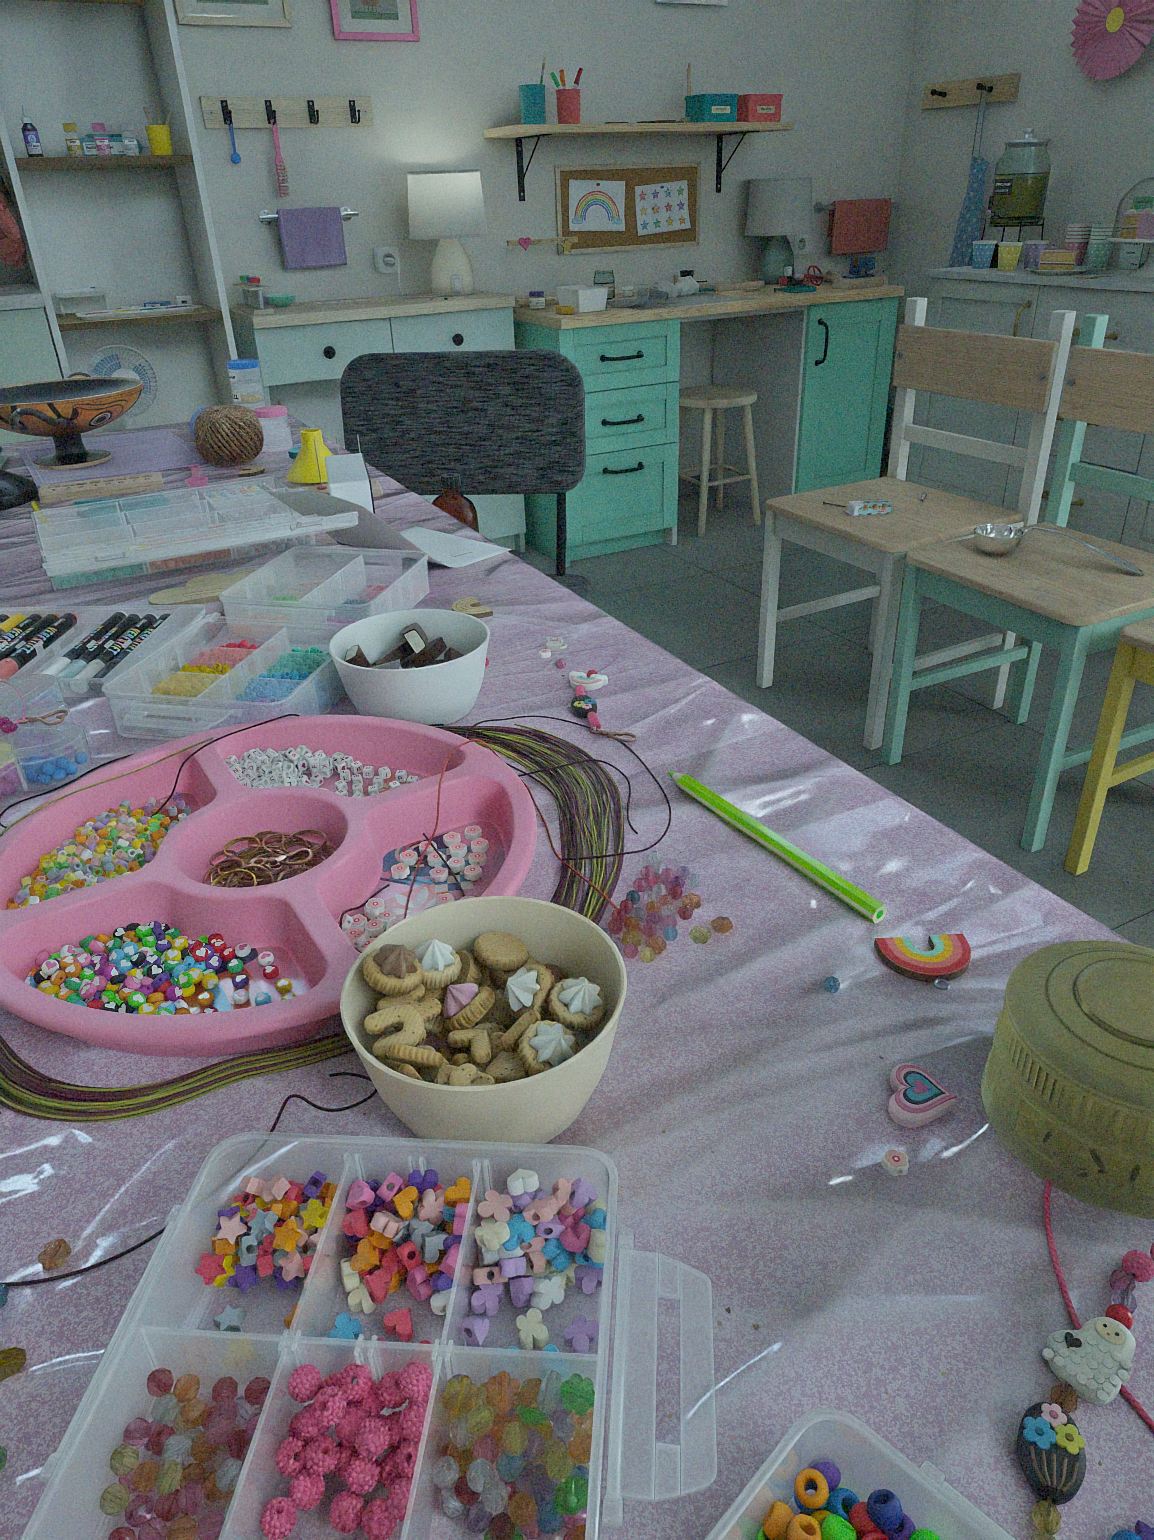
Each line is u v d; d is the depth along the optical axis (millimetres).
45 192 2700
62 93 2631
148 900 514
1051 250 3079
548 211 3350
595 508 3285
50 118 2641
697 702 736
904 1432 304
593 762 663
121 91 2685
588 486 3240
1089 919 509
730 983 477
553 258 3423
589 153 3334
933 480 3628
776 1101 415
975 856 559
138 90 2701
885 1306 338
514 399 1766
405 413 1789
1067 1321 332
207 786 609
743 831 582
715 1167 388
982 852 562
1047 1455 291
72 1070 443
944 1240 358
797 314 3384
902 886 537
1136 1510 285
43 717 687
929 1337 329
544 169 3289
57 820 581
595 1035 431
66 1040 459
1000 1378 317
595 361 3073
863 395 3597
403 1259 338
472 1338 323
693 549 3453
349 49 2902
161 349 2978
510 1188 349
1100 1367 310
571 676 766
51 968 480
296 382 2903
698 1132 403
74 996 463
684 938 506
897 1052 436
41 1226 376
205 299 2899
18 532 1180
